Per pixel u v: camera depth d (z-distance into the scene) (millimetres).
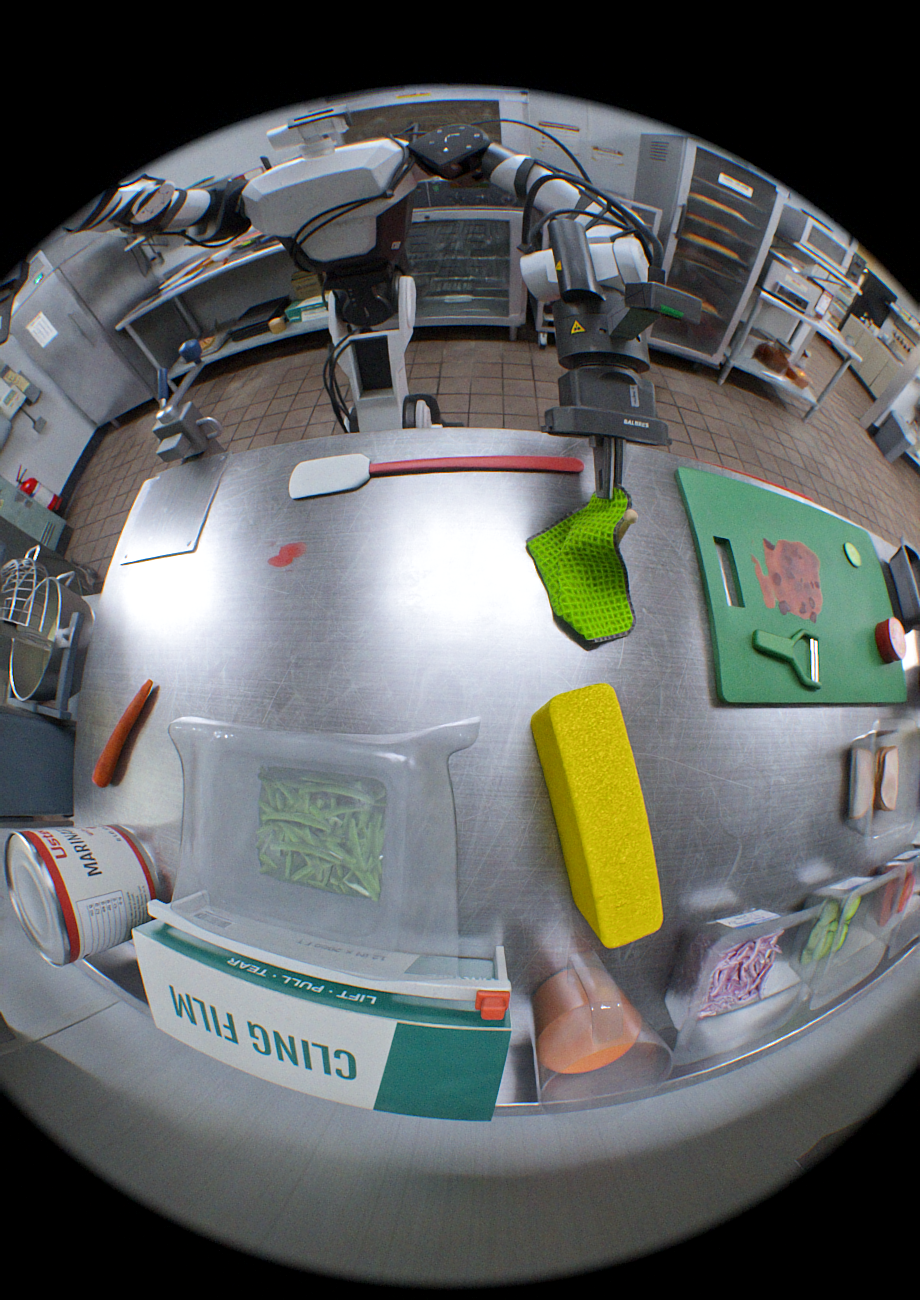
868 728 328
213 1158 82
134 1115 83
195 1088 167
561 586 370
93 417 1569
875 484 1366
